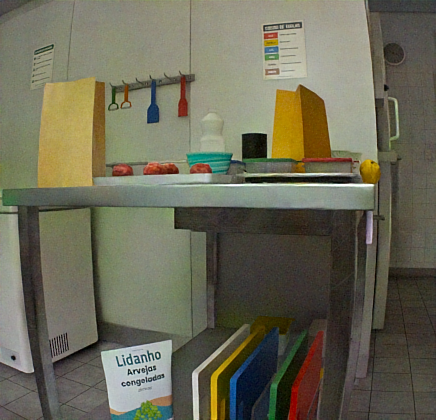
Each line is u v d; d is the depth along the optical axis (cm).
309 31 174.3
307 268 183.0
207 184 66.8
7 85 253.4
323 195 59.7
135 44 210.2
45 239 181.6
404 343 210.8
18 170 251.0
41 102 239.7
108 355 96.9
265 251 190.1
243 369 87.7
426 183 370.2
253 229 133.0
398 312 269.6
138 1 208.1
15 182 252.8
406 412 136.8
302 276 184.1
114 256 223.3
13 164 252.9
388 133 226.5
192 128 200.2
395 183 383.0
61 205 79.4
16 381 165.0
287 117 105.6
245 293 195.2
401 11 361.2
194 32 196.4
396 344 210.9
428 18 351.2
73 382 171.9
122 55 213.8
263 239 190.1
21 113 247.8
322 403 63.9
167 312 212.6
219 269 199.6
